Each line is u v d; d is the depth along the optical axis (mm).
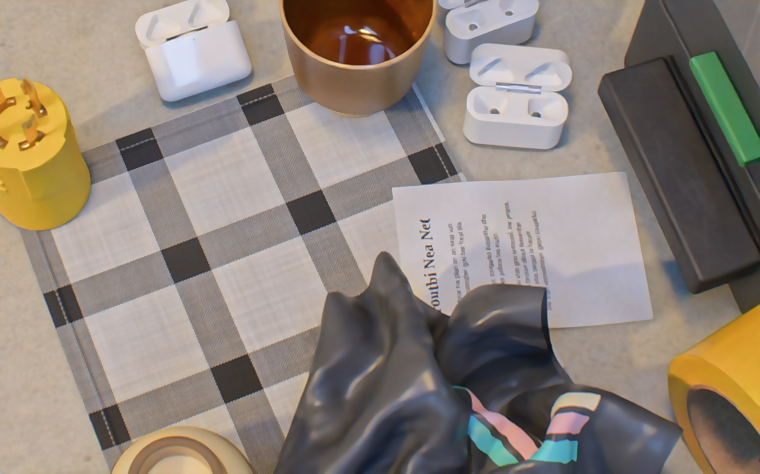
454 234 782
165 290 768
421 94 832
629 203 794
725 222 712
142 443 654
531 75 795
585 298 765
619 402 647
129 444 724
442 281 768
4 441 729
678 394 698
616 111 750
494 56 785
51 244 783
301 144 812
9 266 780
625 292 766
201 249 780
